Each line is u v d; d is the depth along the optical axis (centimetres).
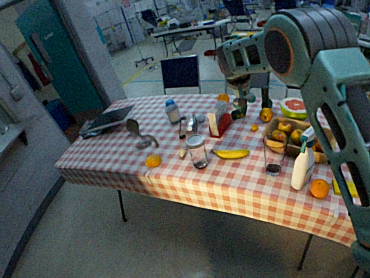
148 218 166.7
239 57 28.7
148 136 88.4
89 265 154.4
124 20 415.1
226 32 415.5
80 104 220.9
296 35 13.8
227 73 35.0
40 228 179.2
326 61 14.6
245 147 86.2
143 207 172.0
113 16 398.3
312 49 14.4
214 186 78.7
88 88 194.3
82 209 180.6
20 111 116.1
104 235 164.6
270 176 78.3
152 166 85.1
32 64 157.7
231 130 92.2
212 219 160.6
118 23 428.1
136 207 172.9
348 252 141.7
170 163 86.1
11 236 153.1
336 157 21.3
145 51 432.2
